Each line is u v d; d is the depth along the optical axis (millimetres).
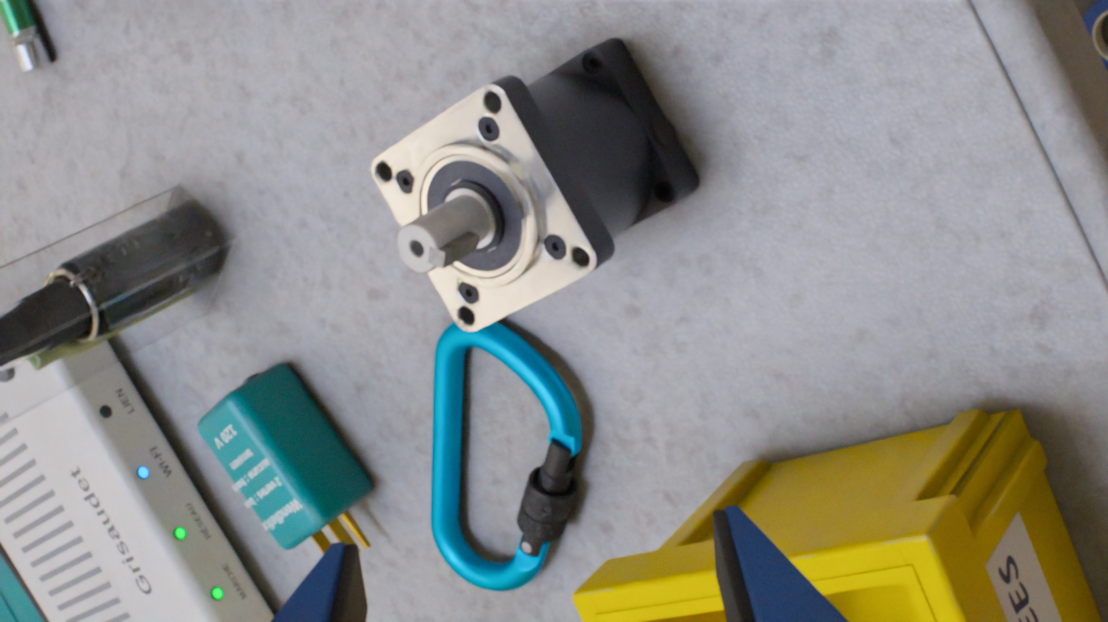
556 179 392
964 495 372
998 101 383
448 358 514
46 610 691
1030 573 388
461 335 506
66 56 584
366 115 507
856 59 401
